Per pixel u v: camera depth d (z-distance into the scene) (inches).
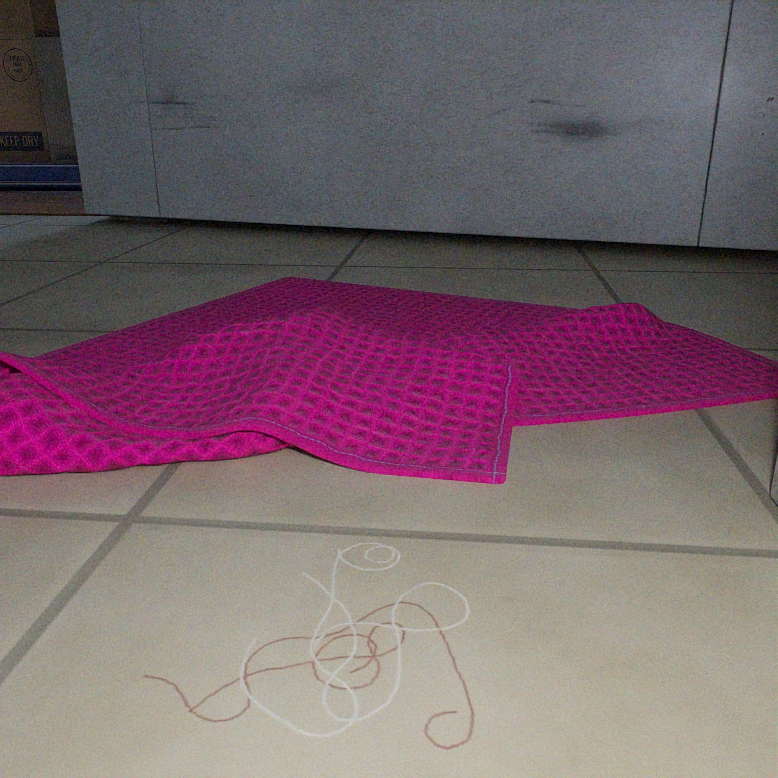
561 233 29.48
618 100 27.19
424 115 29.90
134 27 33.23
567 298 22.48
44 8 78.86
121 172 36.01
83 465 11.64
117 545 9.87
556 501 10.91
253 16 31.10
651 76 26.56
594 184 28.44
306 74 31.10
